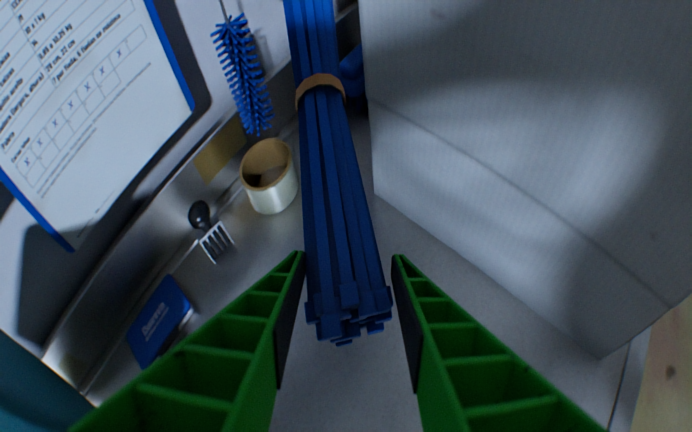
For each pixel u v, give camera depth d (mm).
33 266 280
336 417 334
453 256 409
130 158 318
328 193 132
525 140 240
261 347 66
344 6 588
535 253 304
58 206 255
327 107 148
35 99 196
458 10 215
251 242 454
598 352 307
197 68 402
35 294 290
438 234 417
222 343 78
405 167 382
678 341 919
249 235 460
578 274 273
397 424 324
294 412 341
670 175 152
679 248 168
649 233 187
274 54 507
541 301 339
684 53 108
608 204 208
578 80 177
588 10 145
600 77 163
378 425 326
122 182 320
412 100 308
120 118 289
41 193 232
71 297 345
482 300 377
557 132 213
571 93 187
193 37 376
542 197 259
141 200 407
